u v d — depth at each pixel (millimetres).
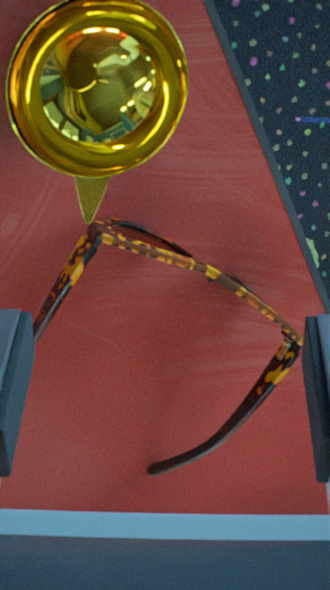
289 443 680
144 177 569
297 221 615
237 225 602
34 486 622
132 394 621
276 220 610
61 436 615
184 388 633
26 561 80
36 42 474
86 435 621
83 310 587
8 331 173
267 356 646
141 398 624
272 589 77
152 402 628
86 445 623
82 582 78
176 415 638
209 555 83
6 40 512
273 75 1387
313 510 712
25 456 611
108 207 568
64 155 492
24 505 625
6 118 528
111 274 585
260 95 1392
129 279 590
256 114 578
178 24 541
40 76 488
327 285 1554
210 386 639
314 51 1395
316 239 1515
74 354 596
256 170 592
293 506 703
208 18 546
